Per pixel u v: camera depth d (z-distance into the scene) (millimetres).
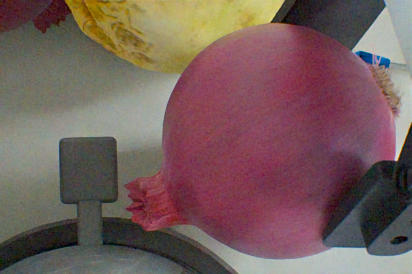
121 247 511
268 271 558
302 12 378
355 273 558
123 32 482
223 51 358
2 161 561
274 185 339
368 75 361
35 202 560
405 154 317
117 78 564
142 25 473
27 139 562
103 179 520
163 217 374
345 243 353
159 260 504
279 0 481
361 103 349
